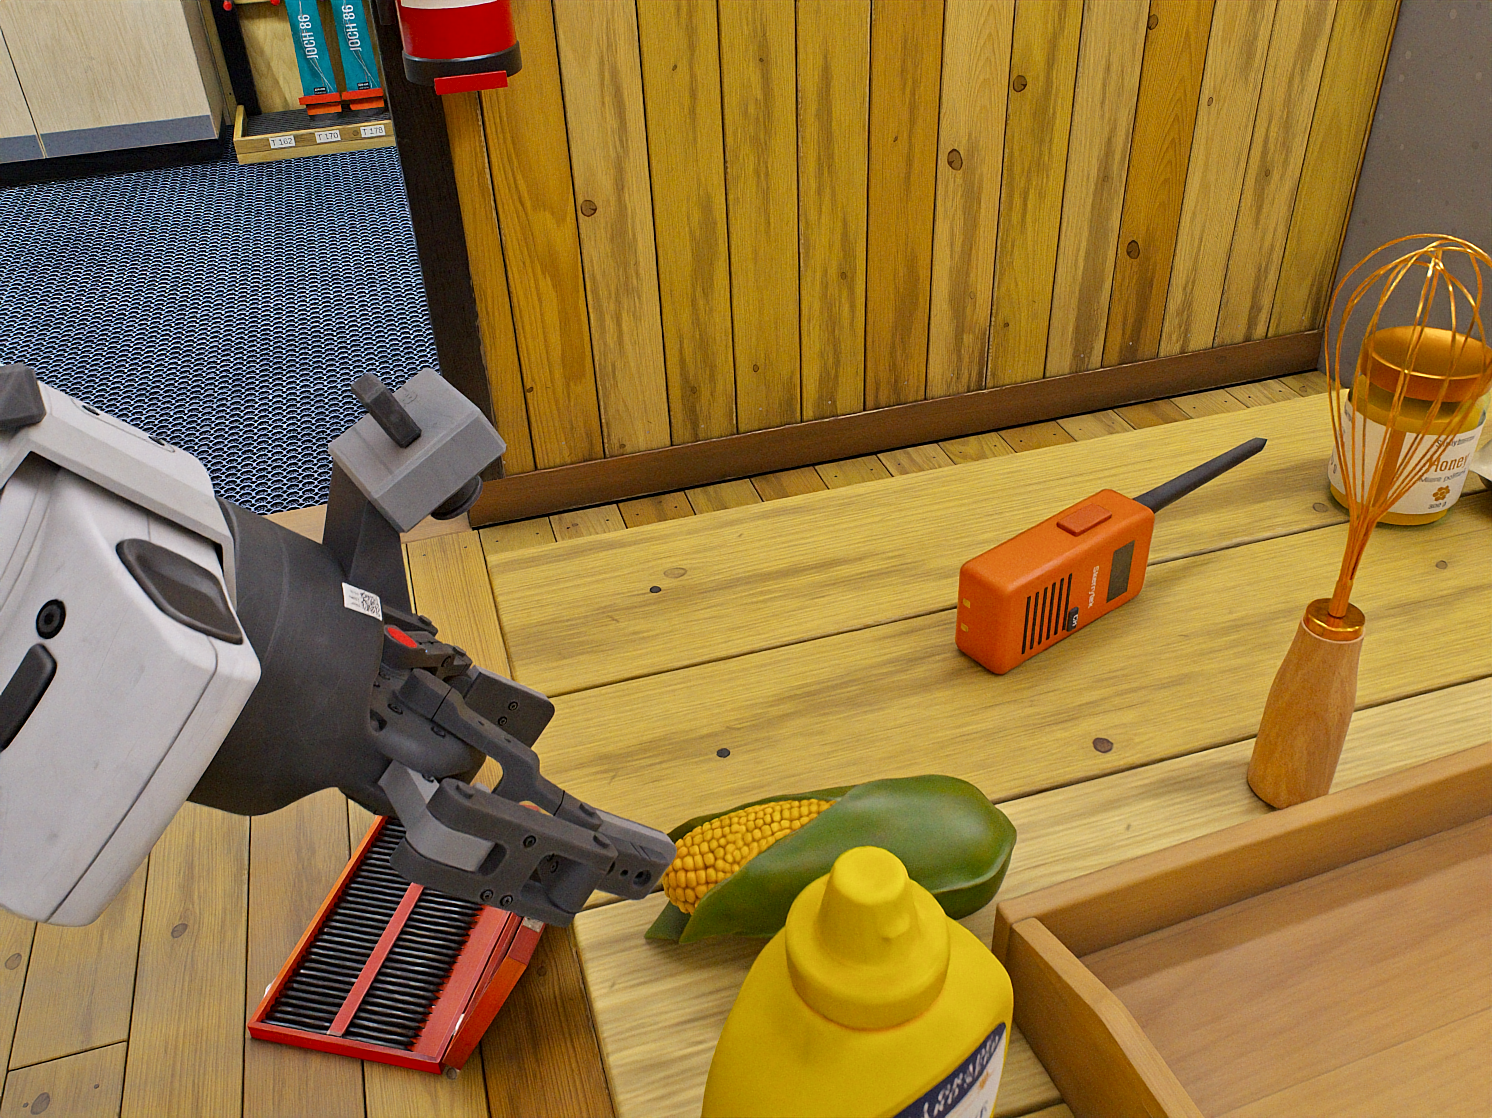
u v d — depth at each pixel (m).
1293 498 0.773
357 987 1.380
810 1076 0.305
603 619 0.700
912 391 2.276
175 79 3.701
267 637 0.304
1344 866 0.528
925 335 2.220
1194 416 2.379
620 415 2.132
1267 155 2.224
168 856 1.573
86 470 0.261
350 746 0.324
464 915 1.468
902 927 0.297
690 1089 0.466
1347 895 0.515
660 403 2.141
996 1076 0.357
